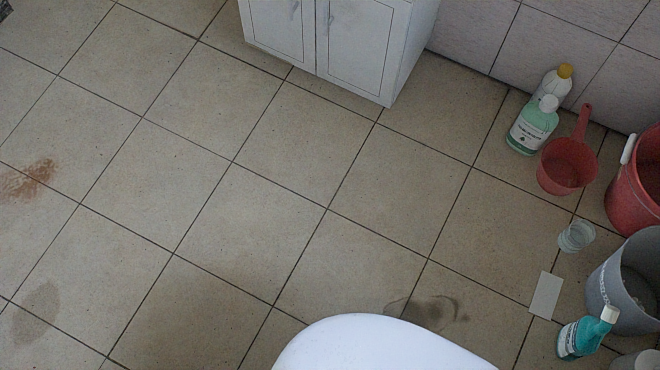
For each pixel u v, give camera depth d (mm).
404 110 1841
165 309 1612
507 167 1775
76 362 1559
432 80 1881
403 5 1342
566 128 1824
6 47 1910
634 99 1674
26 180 1744
